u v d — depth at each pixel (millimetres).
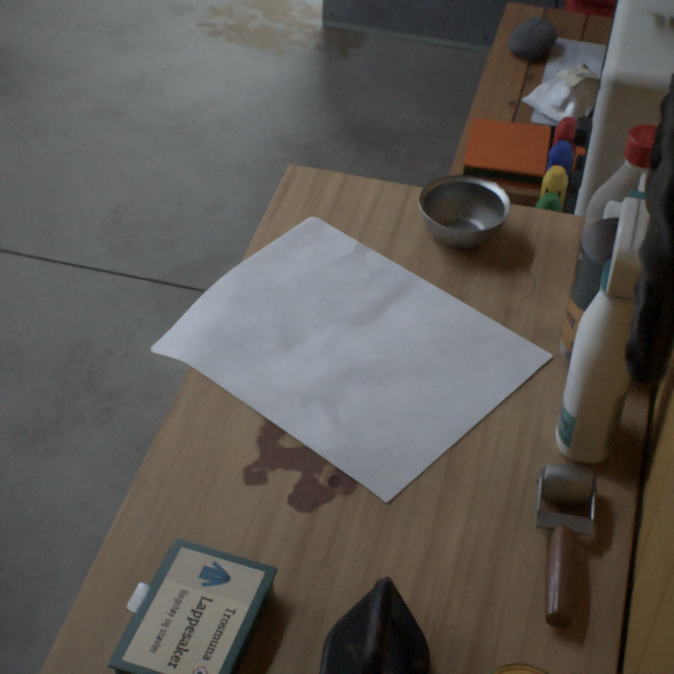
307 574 1119
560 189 1794
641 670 931
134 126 3073
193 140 3040
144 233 2791
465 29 3302
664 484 1038
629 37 1615
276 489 1186
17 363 2500
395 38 3389
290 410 1254
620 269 1061
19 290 2650
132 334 2566
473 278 1403
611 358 1125
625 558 1141
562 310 1371
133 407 2426
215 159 2989
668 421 1098
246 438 1229
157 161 2977
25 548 2188
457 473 1205
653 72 1561
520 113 2359
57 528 2220
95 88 3183
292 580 1114
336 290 1380
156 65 3265
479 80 3257
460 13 3276
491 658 1065
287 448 1222
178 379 2481
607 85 1575
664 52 1592
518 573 1126
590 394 1154
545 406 1270
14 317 2592
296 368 1296
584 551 1145
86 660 1053
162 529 1150
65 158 2975
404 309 1362
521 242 1449
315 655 1062
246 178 2941
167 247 2760
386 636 980
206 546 1138
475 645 1073
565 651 1072
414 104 3173
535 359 1314
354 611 1057
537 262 1426
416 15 3311
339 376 1290
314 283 1388
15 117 3085
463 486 1195
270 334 1330
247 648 1056
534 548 1146
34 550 2186
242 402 1262
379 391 1276
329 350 1316
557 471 1165
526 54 2460
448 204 1470
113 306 2623
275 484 1190
